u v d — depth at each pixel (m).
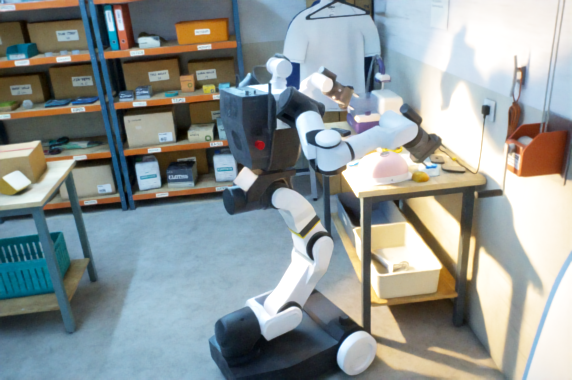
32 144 2.681
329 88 2.358
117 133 3.855
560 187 1.660
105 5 3.616
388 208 3.162
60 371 2.407
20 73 4.101
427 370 2.242
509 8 1.853
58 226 3.917
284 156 1.898
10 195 2.431
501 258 2.104
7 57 3.585
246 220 3.775
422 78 2.785
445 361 2.285
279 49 4.235
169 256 3.356
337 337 2.216
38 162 2.648
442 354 2.328
